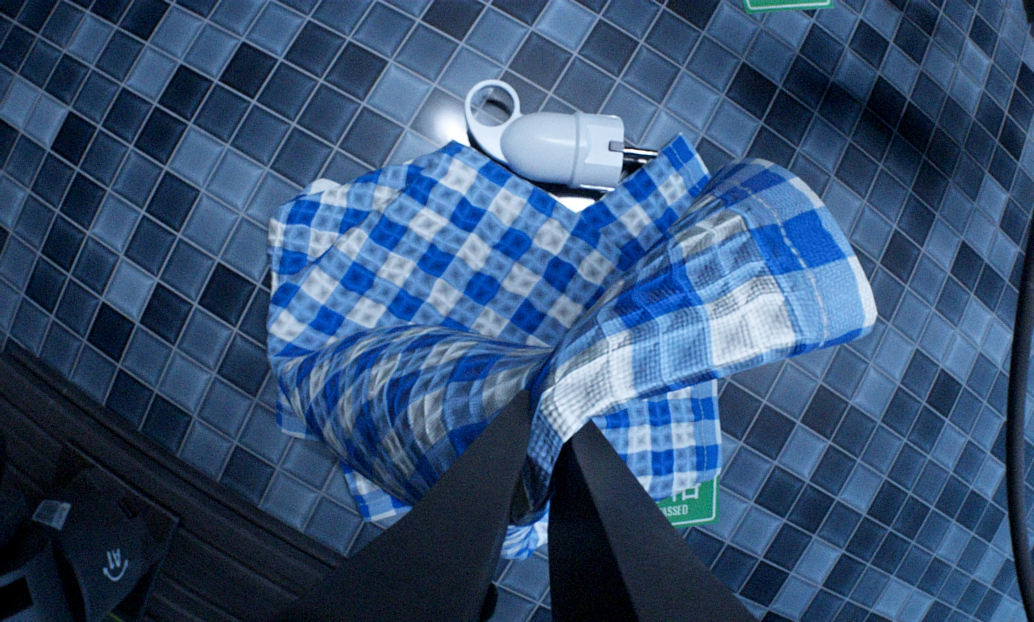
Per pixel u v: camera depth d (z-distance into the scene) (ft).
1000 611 1.122
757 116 0.978
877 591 1.067
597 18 0.940
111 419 0.865
